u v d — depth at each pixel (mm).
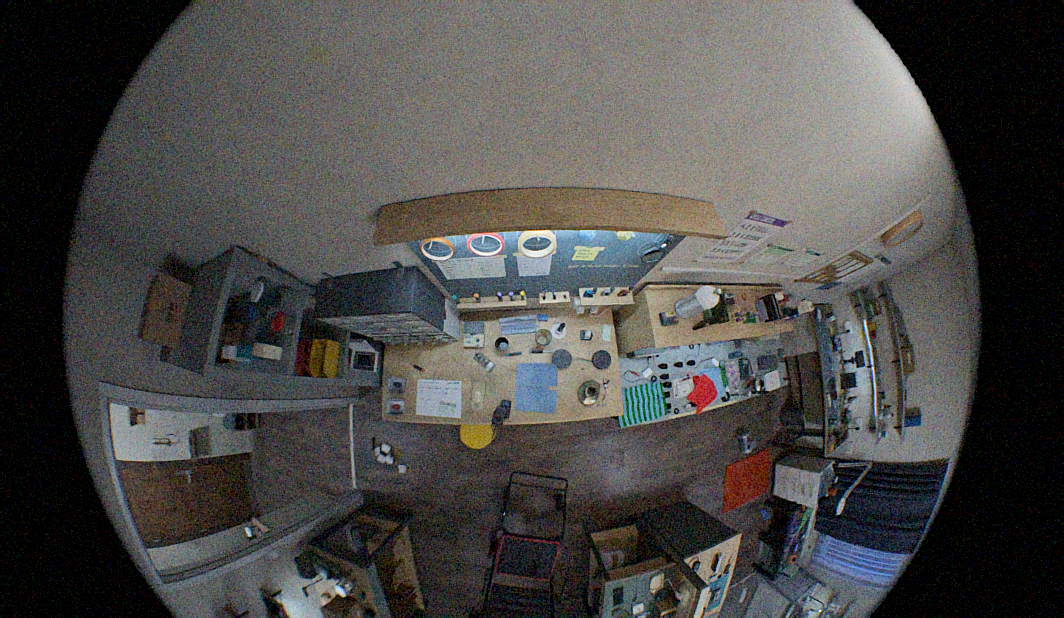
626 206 392
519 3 112
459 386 1073
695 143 273
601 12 115
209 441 1055
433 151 309
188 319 310
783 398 1752
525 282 817
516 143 310
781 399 1752
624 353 1123
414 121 250
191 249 295
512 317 1171
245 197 261
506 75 201
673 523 1268
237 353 489
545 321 1157
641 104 229
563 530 1227
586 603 1160
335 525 1128
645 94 212
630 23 121
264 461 1614
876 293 667
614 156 329
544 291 843
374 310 633
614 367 1088
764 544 1155
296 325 623
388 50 142
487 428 1603
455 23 129
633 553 1302
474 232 388
